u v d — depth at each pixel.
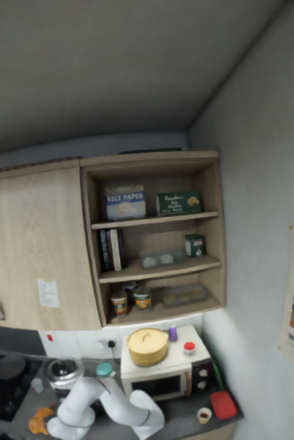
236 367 0.584
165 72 0.510
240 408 0.478
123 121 0.858
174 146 1.035
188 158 0.711
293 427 0.196
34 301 0.629
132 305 0.846
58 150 0.963
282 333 0.367
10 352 0.888
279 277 0.413
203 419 0.444
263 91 0.384
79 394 0.347
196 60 0.449
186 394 0.587
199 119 0.845
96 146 0.987
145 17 0.288
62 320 0.641
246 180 0.553
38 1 0.189
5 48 0.277
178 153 0.692
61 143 0.965
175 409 0.554
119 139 1.001
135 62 0.452
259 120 0.435
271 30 0.268
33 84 0.455
